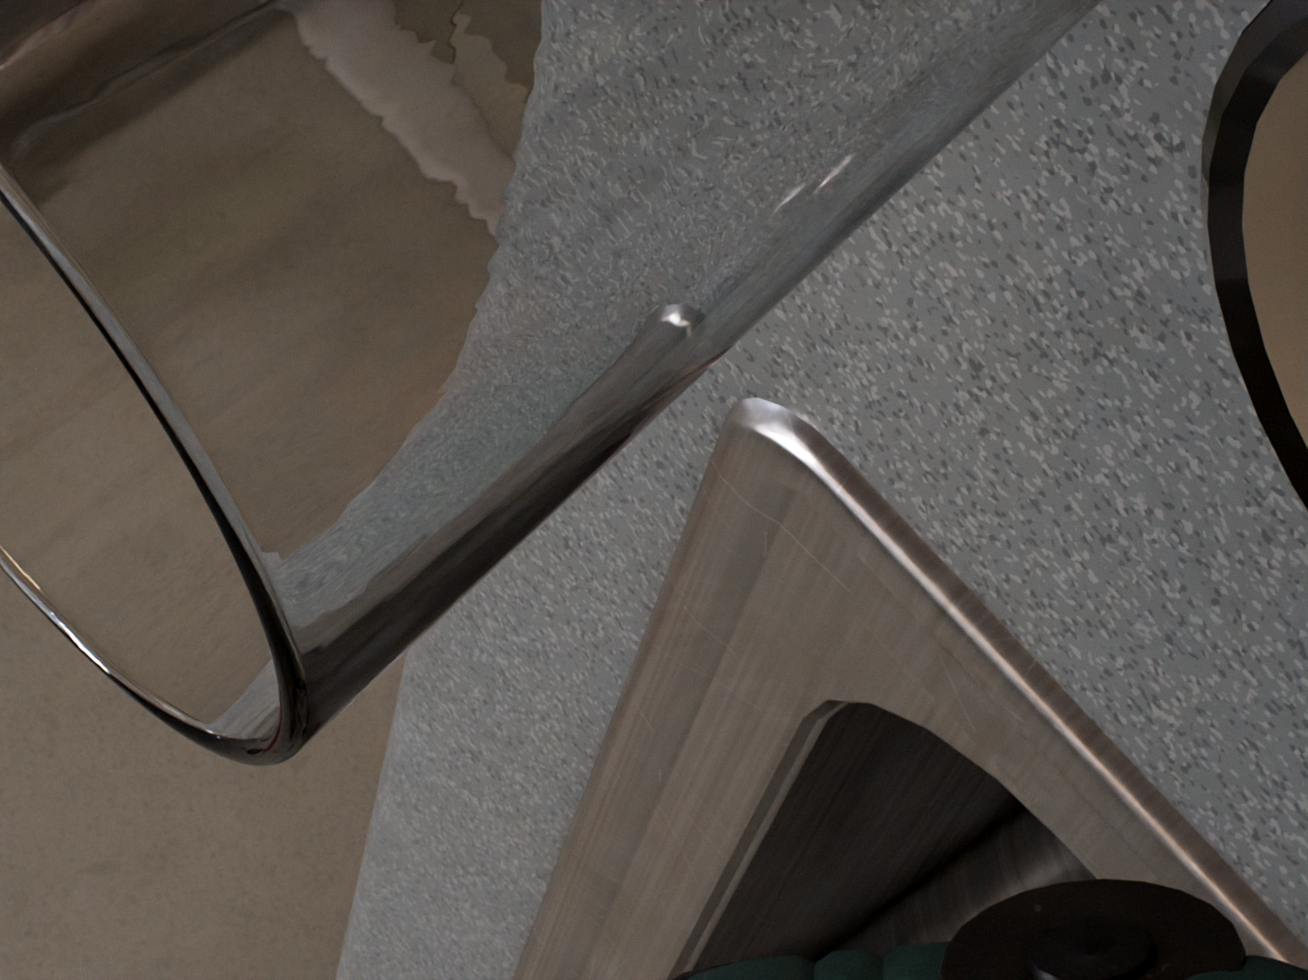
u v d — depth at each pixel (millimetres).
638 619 696
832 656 627
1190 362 480
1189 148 449
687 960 800
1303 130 261
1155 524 514
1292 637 503
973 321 519
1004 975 175
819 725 659
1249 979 172
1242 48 249
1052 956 175
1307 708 512
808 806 723
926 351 536
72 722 2833
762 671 656
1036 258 494
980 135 486
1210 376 478
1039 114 471
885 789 772
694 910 768
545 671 756
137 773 2824
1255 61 248
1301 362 274
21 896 2775
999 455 538
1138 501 514
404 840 920
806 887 816
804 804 718
